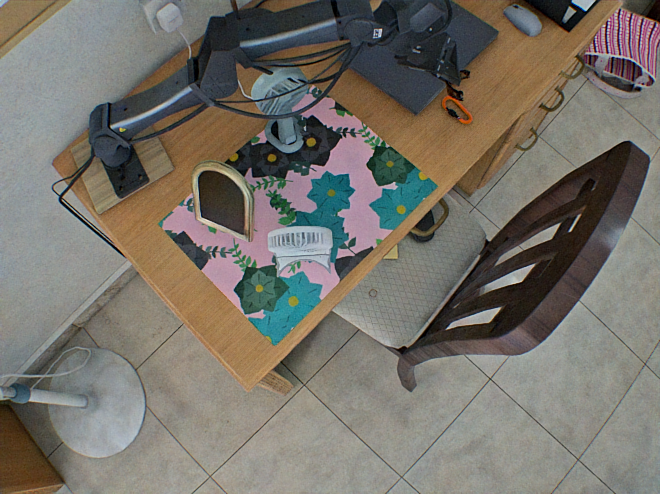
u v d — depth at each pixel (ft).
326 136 3.445
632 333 5.397
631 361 5.288
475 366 5.326
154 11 3.174
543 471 4.924
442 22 2.834
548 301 2.052
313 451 5.055
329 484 4.939
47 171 3.548
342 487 4.927
